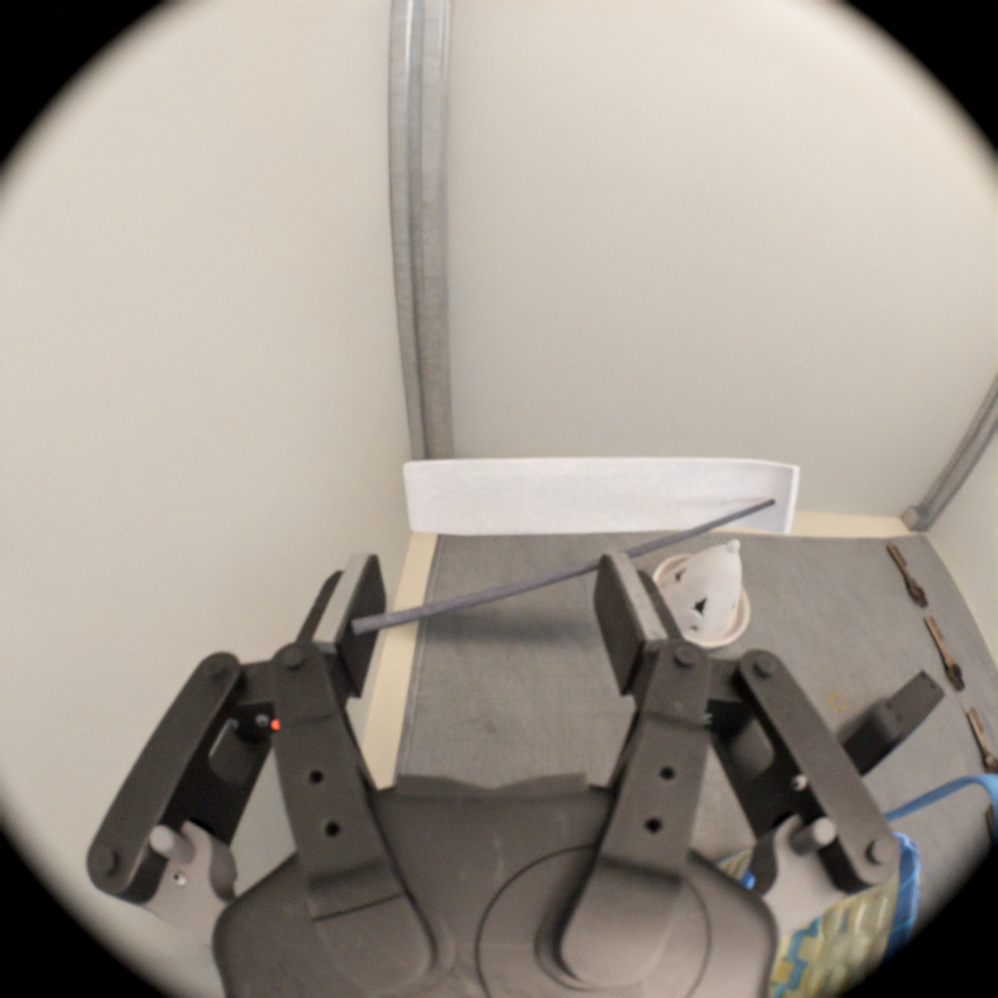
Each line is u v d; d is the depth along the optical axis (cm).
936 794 6.7
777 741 5.2
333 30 9.0
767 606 37.3
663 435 42.9
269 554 15.6
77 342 5.1
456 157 24.5
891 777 19.8
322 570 21.3
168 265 7.5
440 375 35.2
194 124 5.8
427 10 12.6
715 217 25.9
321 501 20.9
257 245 11.5
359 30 10.9
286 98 9.2
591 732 28.4
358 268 21.7
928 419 35.2
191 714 5.2
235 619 12.9
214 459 11.6
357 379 24.6
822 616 35.8
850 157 17.6
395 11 12.4
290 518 17.5
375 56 13.9
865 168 17.7
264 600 15.1
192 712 5.2
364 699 27.9
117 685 6.5
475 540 43.8
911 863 7.4
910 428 37.0
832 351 32.5
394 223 25.5
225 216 9.2
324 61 10.0
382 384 29.8
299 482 18.2
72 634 5.3
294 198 12.8
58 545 5.2
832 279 27.1
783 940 11.2
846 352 32.2
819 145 18.1
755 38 12.3
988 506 31.5
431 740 27.6
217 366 11.0
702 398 39.1
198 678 6.0
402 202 24.3
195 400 10.2
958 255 18.9
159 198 6.1
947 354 27.9
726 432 41.8
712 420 40.9
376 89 16.0
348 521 25.1
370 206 21.1
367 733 27.5
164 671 8.6
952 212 15.8
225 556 12.4
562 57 17.5
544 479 18.9
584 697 30.8
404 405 37.0
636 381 38.5
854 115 14.2
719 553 29.3
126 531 7.6
